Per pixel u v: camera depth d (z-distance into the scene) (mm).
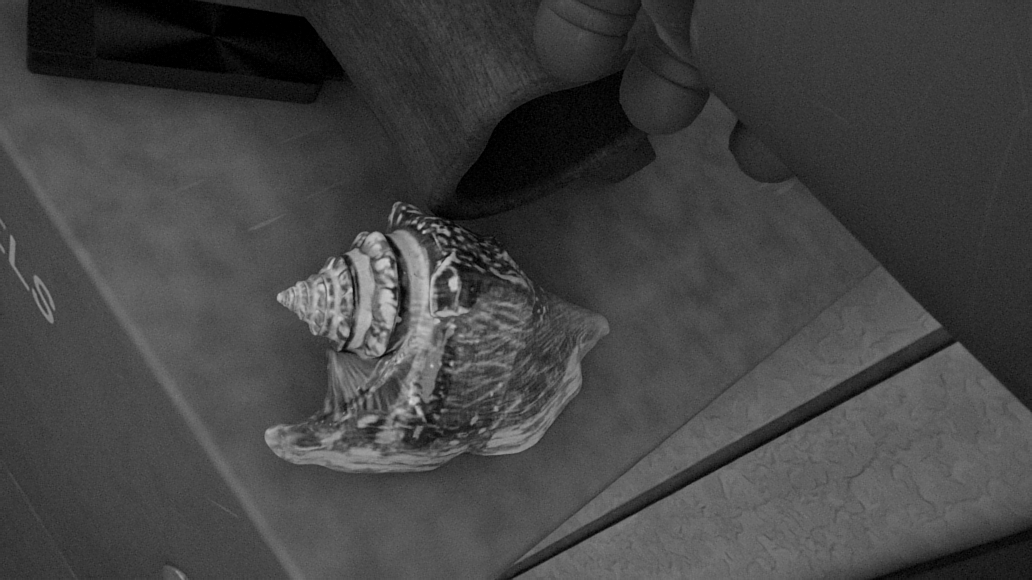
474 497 332
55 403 436
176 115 351
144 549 432
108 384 367
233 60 356
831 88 88
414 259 307
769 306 432
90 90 341
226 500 327
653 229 424
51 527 562
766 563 747
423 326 304
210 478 330
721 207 448
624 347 388
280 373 323
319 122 375
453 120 292
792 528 712
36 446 501
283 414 317
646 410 379
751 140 226
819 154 92
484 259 312
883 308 584
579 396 369
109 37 339
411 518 320
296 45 371
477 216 360
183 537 381
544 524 339
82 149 330
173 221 332
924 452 606
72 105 335
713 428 727
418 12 295
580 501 349
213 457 303
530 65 276
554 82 277
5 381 489
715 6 100
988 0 75
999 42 74
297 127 370
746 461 717
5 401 509
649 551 843
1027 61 73
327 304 301
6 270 402
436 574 315
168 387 307
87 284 317
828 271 459
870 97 84
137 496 404
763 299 433
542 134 383
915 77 80
